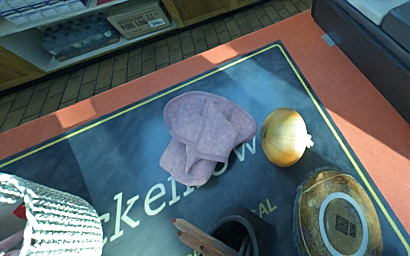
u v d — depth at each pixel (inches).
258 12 75.40
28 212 7.02
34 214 7.25
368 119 13.89
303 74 16.65
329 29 18.88
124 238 10.15
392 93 13.95
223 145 11.96
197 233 7.26
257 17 73.38
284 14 74.02
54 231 7.66
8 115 50.22
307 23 21.03
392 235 9.87
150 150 12.96
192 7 62.37
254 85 16.03
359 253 8.02
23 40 51.13
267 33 20.20
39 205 7.64
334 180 10.18
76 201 9.59
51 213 7.84
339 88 15.63
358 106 14.57
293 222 10.11
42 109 51.02
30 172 12.34
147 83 16.59
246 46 19.07
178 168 11.71
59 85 55.89
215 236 8.54
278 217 10.49
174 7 59.23
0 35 44.88
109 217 10.73
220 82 16.34
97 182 11.85
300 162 12.19
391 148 12.59
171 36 68.02
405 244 9.65
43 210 7.57
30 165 12.61
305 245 8.82
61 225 8.06
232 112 14.36
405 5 12.45
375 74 14.94
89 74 58.16
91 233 9.29
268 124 11.53
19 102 52.65
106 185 11.73
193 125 13.24
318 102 14.83
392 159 12.17
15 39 49.27
